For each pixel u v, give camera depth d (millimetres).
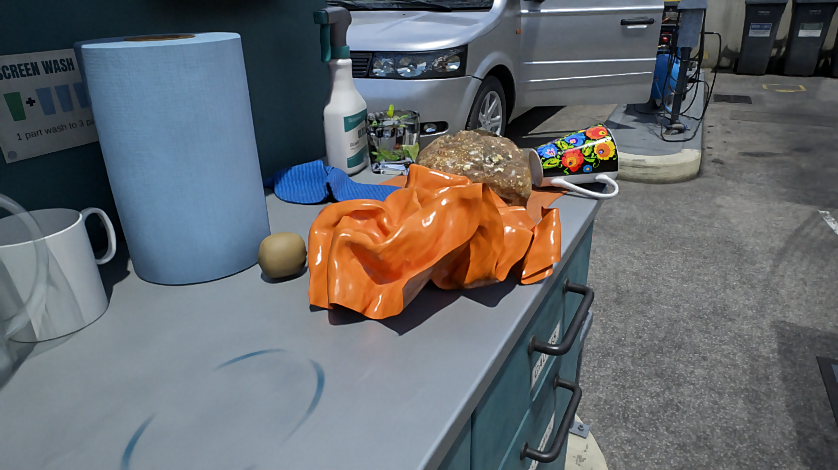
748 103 5685
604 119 5204
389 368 415
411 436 350
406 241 465
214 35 533
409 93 3178
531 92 4038
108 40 512
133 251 546
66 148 572
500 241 487
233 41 510
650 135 4025
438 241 477
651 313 2111
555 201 728
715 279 2338
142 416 375
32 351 449
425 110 3214
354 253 473
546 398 713
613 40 3878
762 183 3428
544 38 3877
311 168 804
